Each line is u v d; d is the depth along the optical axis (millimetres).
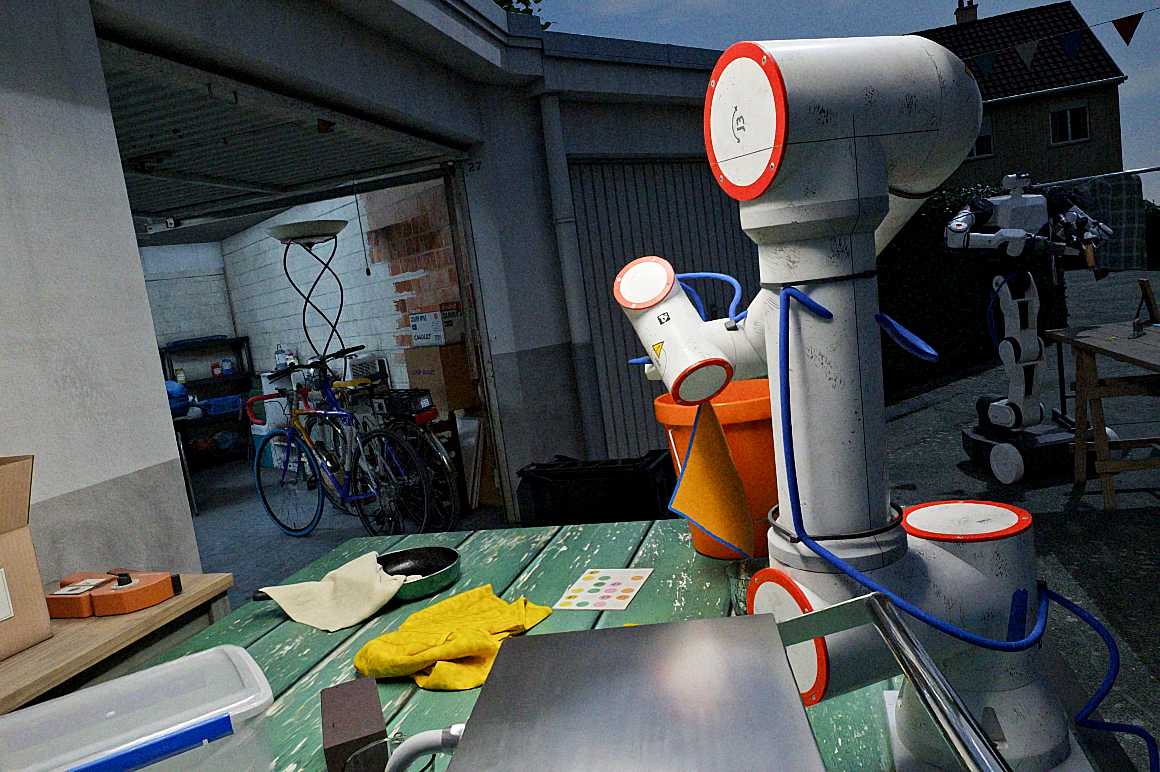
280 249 7374
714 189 5704
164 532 2013
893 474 4547
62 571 1739
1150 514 3412
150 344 2029
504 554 1600
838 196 605
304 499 6069
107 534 1855
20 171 1738
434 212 5225
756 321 962
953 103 627
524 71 4238
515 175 4459
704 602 1231
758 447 1335
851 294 630
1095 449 3874
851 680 665
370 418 6541
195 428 8527
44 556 1703
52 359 1766
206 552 4927
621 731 451
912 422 5821
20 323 1703
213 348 8634
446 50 3668
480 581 1463
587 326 4622
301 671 1184
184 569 2062
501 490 4608
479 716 490
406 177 4509
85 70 1924
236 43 2460
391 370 6100
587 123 4775
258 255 7837
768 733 430
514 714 486
